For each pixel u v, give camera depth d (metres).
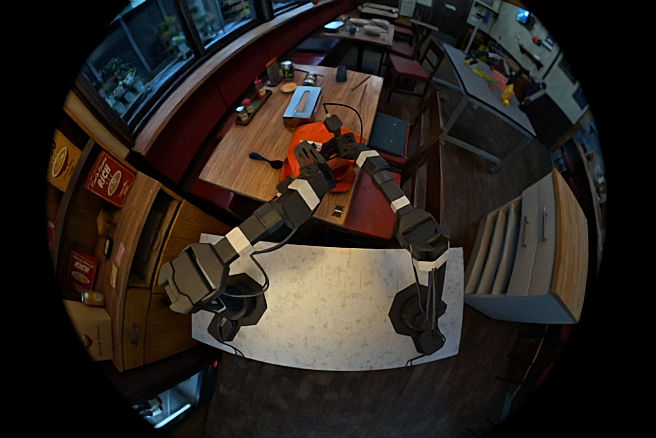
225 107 1.139
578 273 0.270
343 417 0.788
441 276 0.368
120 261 0.392
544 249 0.468
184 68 0.732
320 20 1.812
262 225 0.316
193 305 0.218
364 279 0.626
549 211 0.509
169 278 0.225
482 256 1.107
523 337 0.840
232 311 0.461
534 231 0.594
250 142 0.796
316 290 0.615
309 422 0.765
